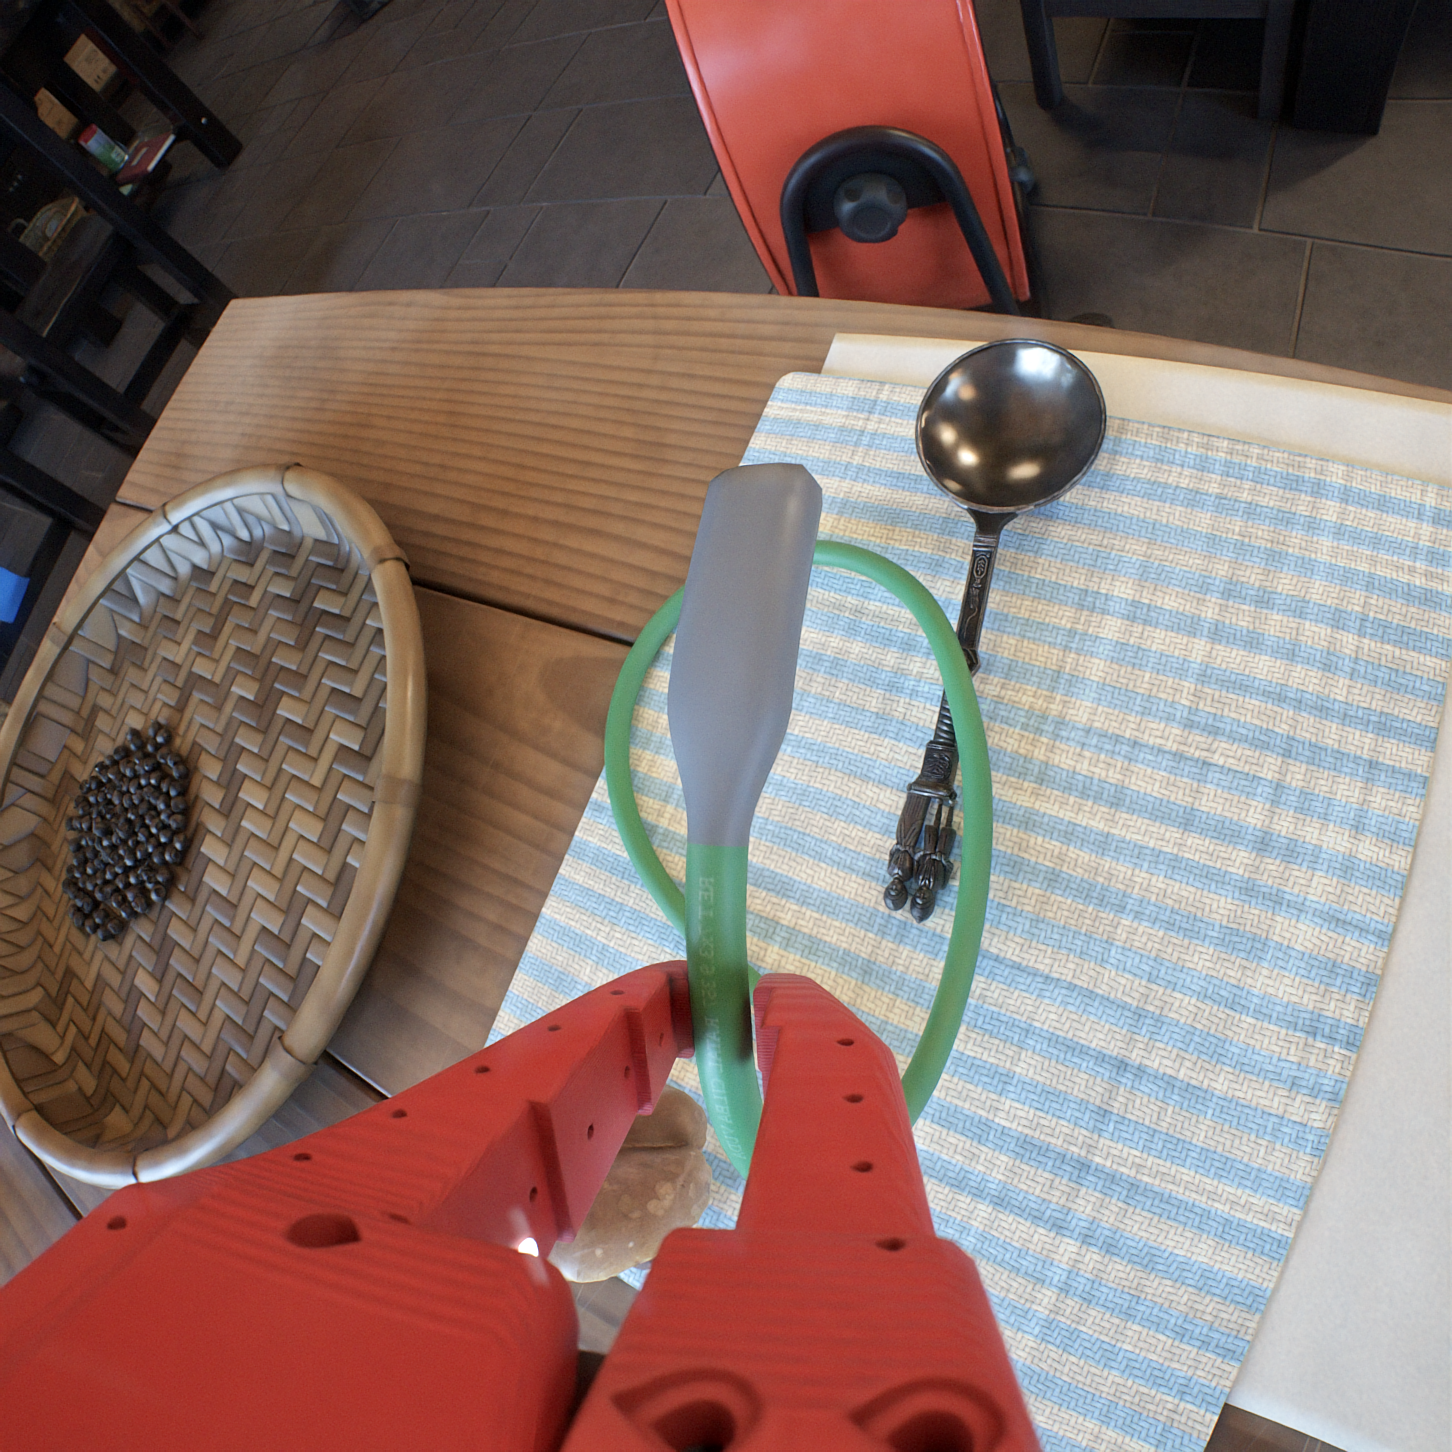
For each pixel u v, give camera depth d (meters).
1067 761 0.218
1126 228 1.154
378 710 0.308
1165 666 0.216
